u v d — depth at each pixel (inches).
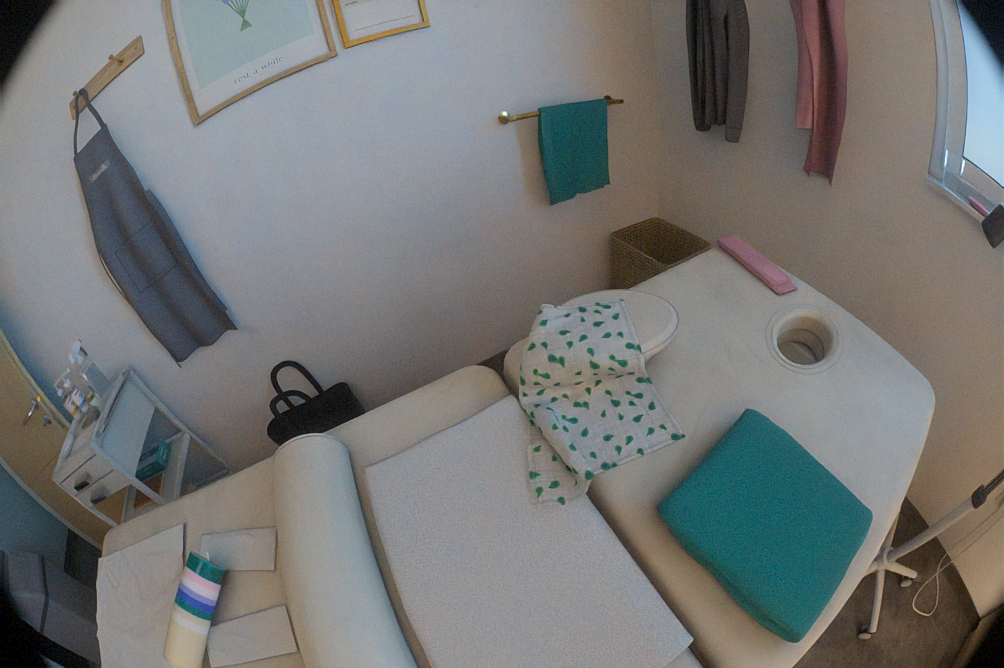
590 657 9.10
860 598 18.03
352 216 36.49
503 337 58.25
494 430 17.91
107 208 17.94
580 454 14.98
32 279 12.72
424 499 15.57
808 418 14.20
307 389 46.48
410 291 45.74
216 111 21.57
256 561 13.53
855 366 15.28
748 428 13.79
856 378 14.68
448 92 32.70
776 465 11.96
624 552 12.22
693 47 28.66
